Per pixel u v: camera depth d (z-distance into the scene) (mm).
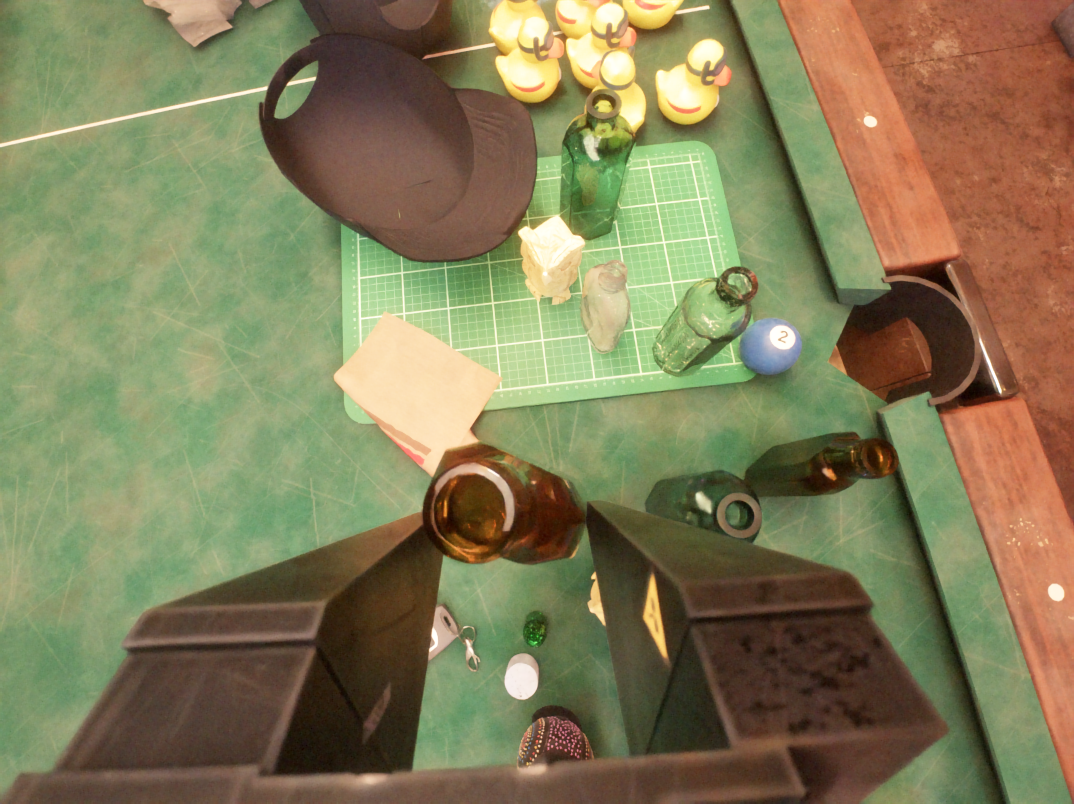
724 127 539
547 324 491
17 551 465
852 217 465
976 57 1439
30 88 593
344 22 459
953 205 1332
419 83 449
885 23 1478
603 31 485
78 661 440
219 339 506
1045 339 1239
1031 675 374
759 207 515
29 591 456
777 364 427
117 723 50
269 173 549
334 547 95
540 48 485
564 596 437
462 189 503
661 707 73
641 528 100
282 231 531
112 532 466
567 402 476
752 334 434
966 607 386
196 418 488
